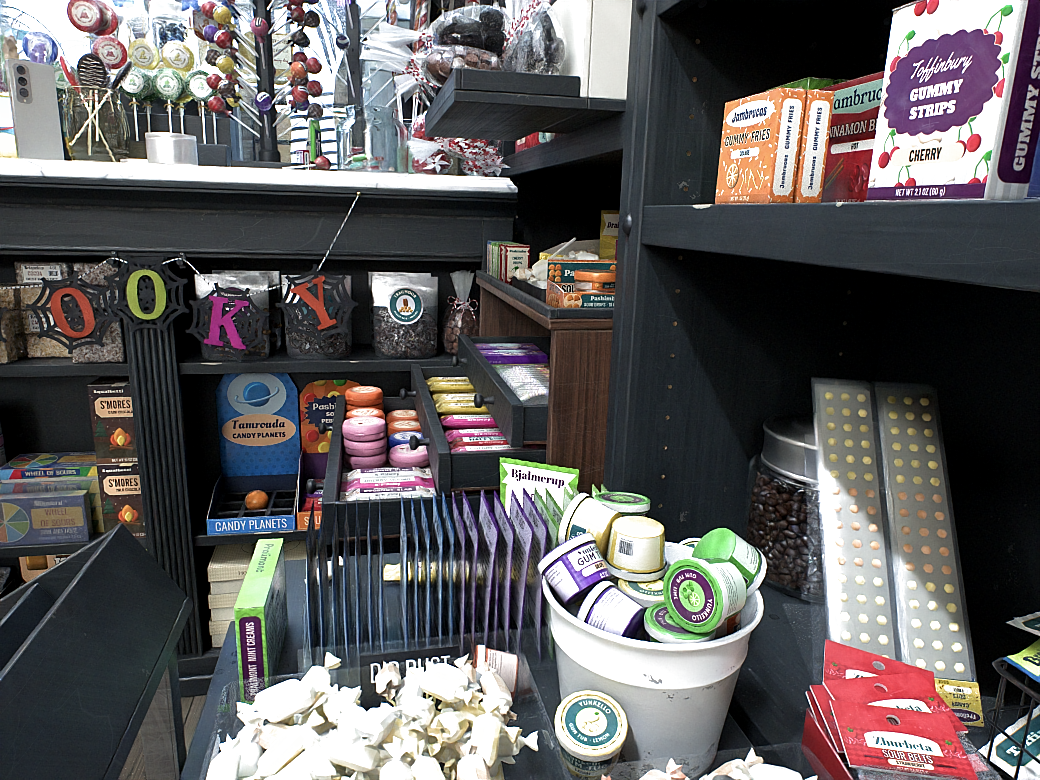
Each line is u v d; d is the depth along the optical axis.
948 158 0.377
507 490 0.776
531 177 1.608
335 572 0.576
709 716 0.482
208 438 1.627
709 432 0.845
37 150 1.253
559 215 1.641
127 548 0.549
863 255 0.429
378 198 1.336
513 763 0.473
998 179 0.356
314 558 0.611
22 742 0.365
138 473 1.429
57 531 1.421
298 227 1.349
